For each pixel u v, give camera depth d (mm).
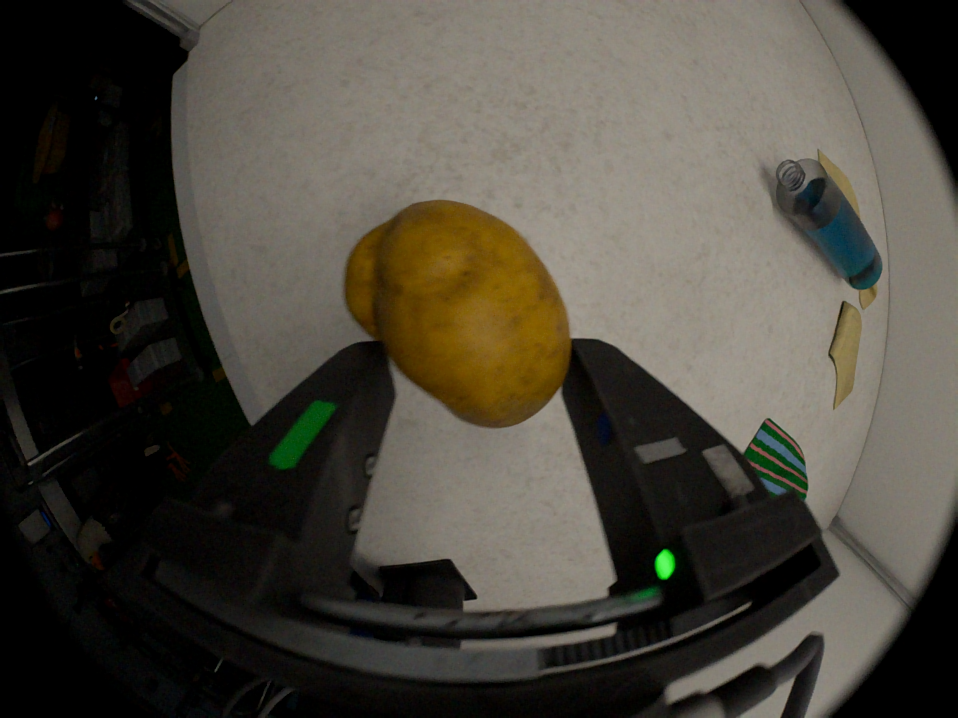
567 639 329
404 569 264
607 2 124
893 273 157
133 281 848
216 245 182
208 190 168
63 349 445
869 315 187
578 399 90
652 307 195
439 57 148
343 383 78
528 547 257
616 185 174
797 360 205
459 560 263
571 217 181
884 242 155
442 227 65
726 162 162
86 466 764
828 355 203
